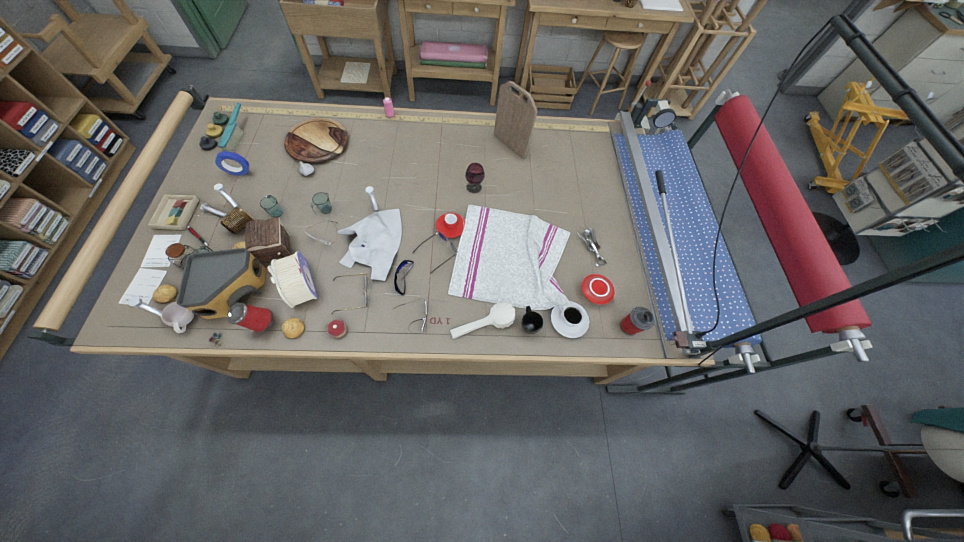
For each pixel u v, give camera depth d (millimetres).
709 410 2095
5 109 2024
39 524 1662
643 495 1869
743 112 1615
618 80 3499
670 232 1382
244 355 1234
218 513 1723
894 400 2192
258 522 1716
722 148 3178
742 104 1634
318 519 1736
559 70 3275
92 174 2428
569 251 1502
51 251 2189
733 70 3764
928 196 2040
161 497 1739
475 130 1814
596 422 2025
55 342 1200
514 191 1639
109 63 2580
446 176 1657
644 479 1904
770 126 3364
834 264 1233
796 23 4318
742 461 1976
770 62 3880
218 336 1235
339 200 1554
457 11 2555
